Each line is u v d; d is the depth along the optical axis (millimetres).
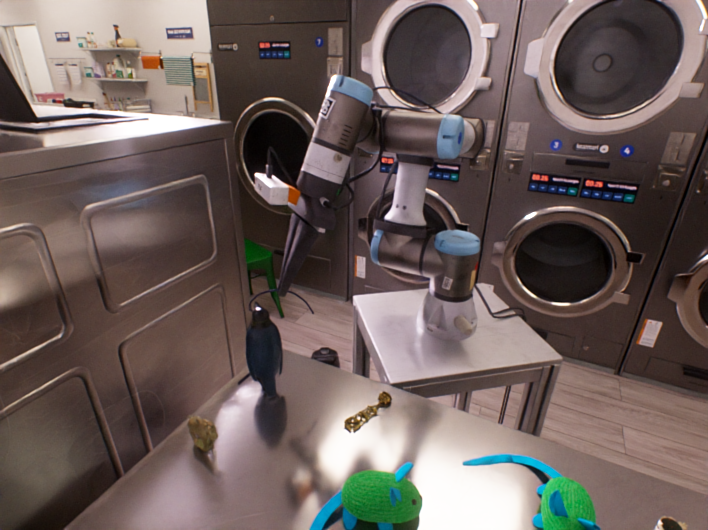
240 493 513
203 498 506
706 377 1971
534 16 1763
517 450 578
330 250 2739
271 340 634
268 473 539
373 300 980
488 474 543
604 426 1875
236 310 1163
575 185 1937
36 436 724
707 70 1584
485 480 535
